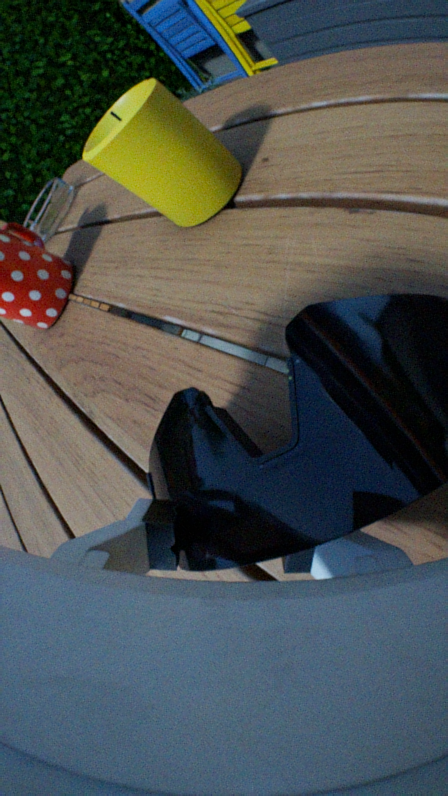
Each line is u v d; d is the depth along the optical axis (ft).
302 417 0.230
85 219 1.074
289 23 2.067
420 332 0.221
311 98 0.483
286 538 0.208
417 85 0.325
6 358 1.331
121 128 0.382
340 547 0.221
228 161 0.514
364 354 0.226
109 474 0.603
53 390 0.874
